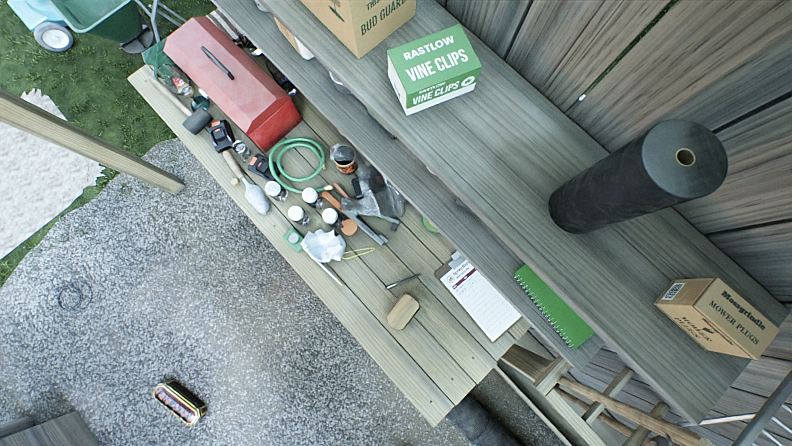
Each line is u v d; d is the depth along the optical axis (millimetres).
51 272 2090
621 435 1855
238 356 1986
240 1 936
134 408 1935
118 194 2184
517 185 515
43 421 1926
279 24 852
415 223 1239
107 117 2294
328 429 1906
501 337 1159
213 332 2013
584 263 491
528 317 766
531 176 518
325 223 1241
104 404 1941
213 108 1335
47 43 2293
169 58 1286
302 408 1928
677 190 305
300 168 1283
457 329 1165
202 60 1151
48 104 2313
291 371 1967
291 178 1239
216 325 2021
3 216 2162
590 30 413
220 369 1972
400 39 566
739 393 732
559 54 471
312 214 1248
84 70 2366
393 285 1184
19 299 2060
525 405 1922
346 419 1915
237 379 1961
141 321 2029
